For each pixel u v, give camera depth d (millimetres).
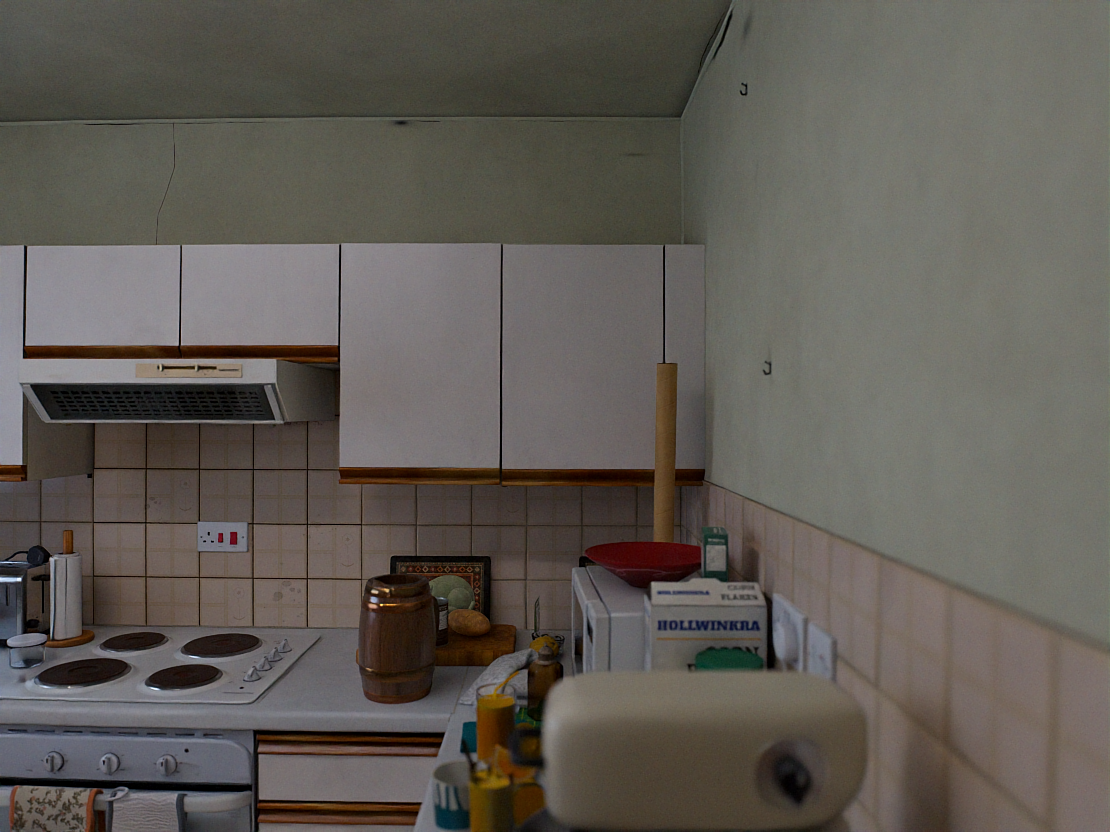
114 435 2208
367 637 1632
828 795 691
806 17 1142
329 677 1788
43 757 1579
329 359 1897
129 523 2206
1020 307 620
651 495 2203
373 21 1669
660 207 2218
